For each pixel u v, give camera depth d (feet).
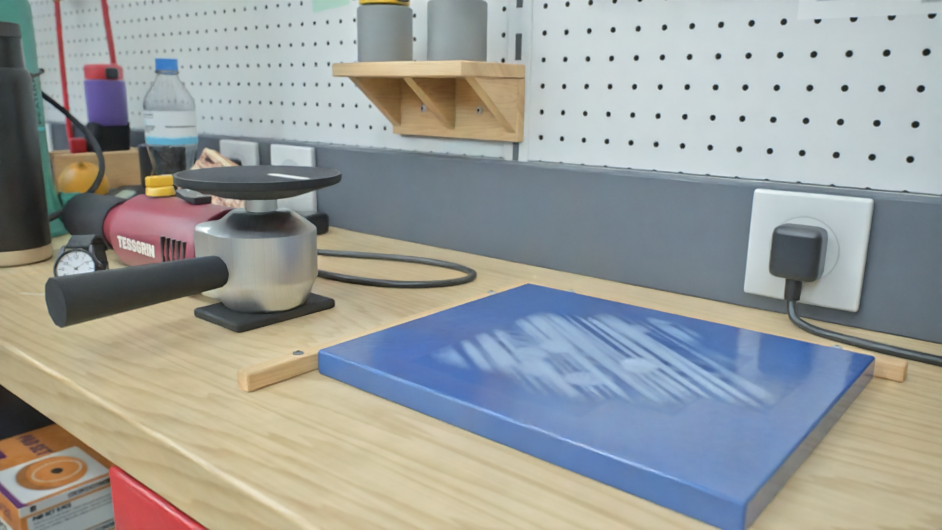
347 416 1.285
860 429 1.261
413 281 2.113
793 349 1.498
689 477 0.992
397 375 1.333
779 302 1.917
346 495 1.034
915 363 1.578
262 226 1.725
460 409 1.230
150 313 1.854
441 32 2.245
